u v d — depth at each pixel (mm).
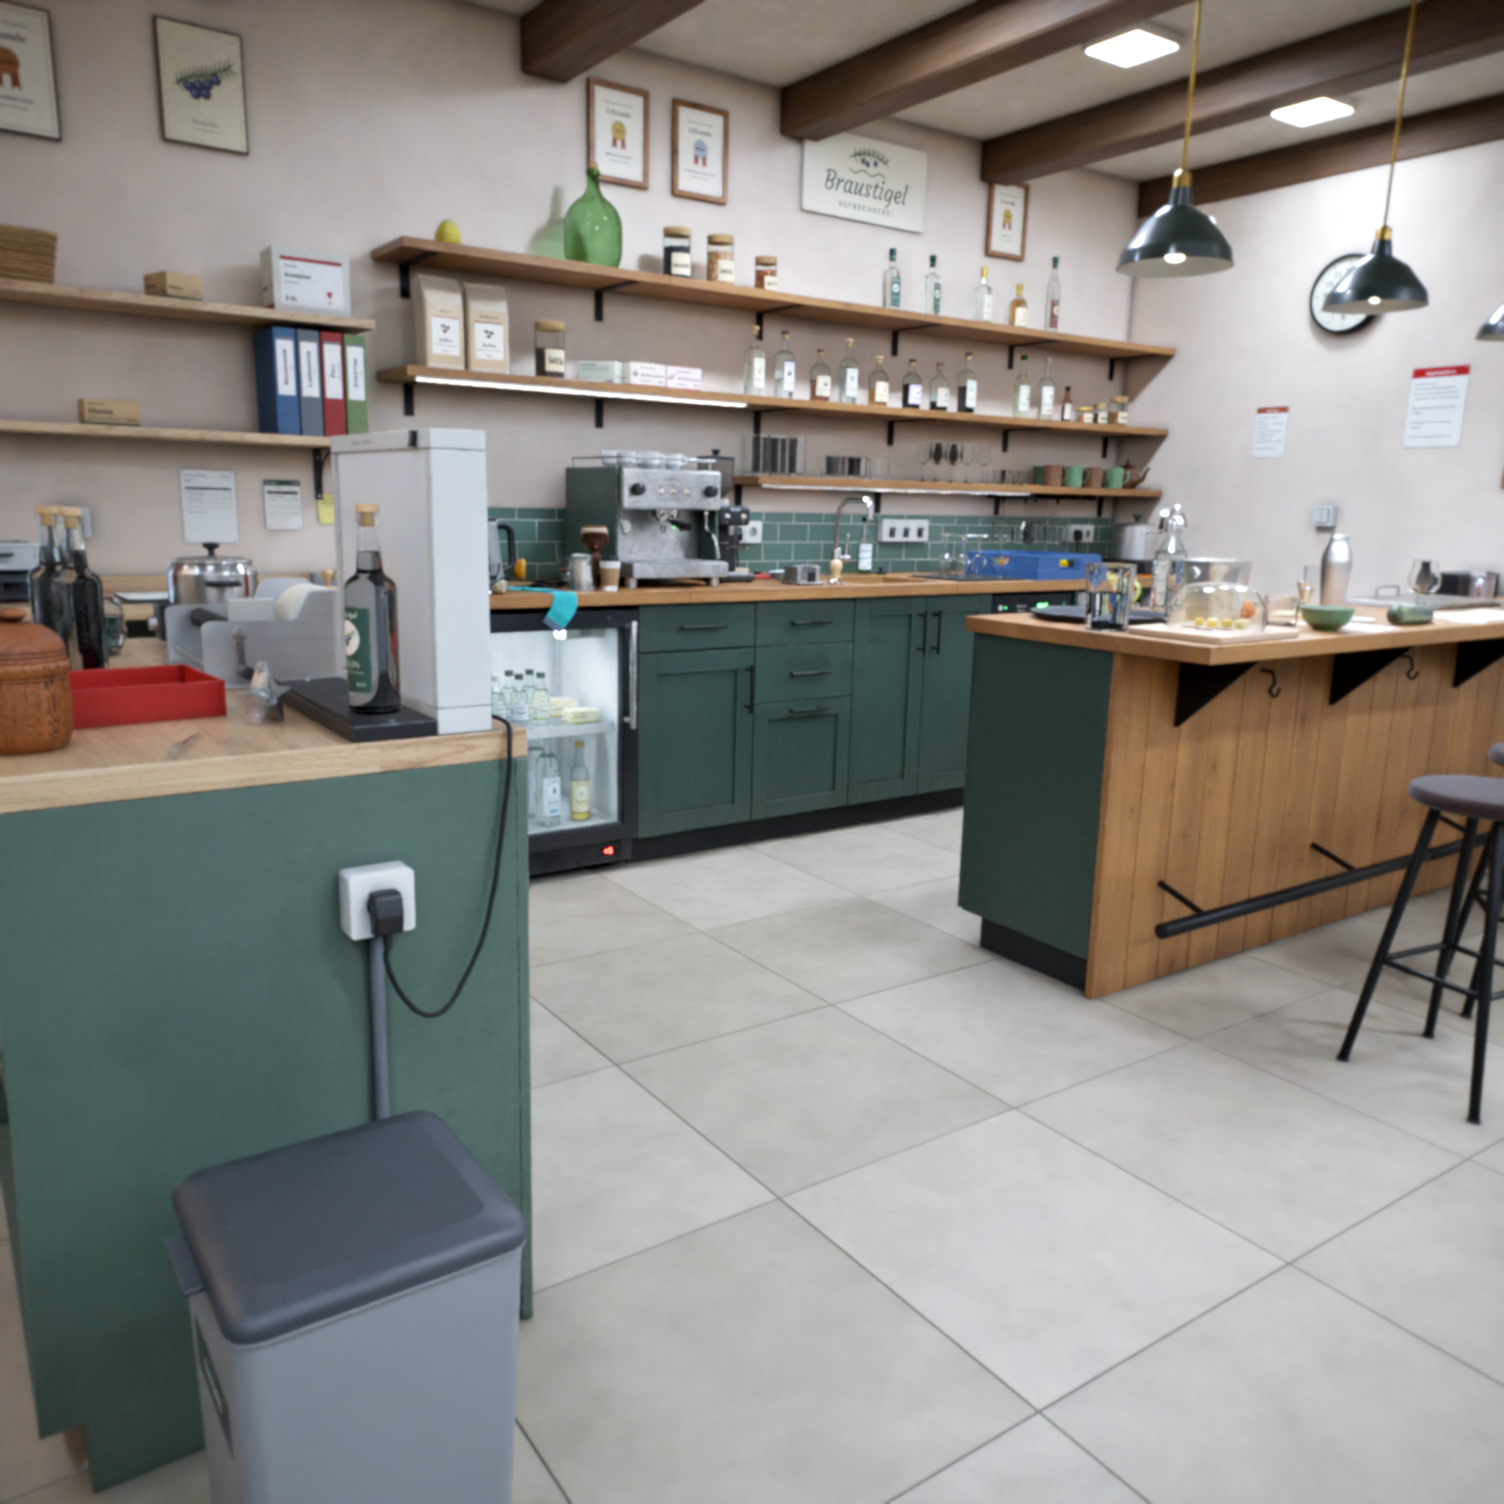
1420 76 4229
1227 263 2904
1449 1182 2245
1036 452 5562
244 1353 1073
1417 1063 2724
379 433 1641
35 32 3162
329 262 3491
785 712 4234
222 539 3632
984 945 3345
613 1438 1584
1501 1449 1614
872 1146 2308
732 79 4340
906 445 5107
